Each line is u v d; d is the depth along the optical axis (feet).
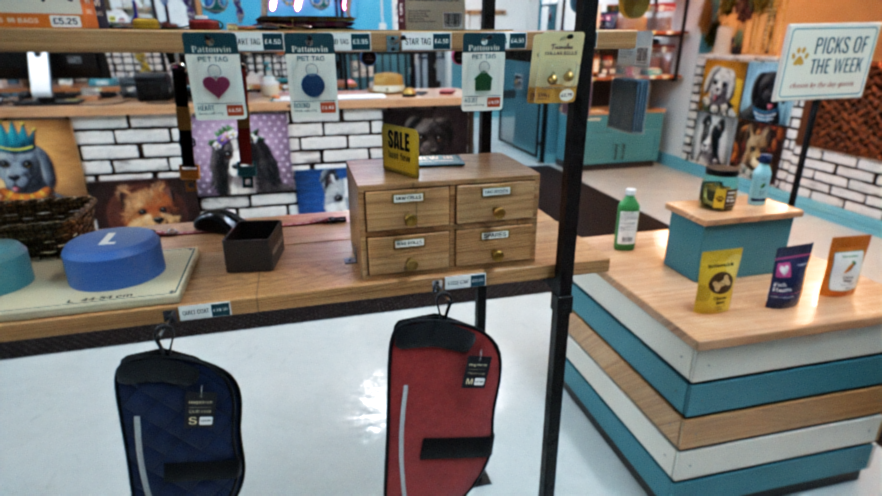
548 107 18.558
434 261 3.078
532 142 20.076
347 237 3.683
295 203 10.624
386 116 10.395
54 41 2.275
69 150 9.293
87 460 5.902
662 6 16.860
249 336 8.253
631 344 5.357
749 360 4.624
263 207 10.492
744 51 17.311
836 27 5.004
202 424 2.735
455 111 10.694
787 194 14.258
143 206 9.875
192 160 4.010
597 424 6.258
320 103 2.429
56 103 9.229
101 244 2.856
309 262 3.281
